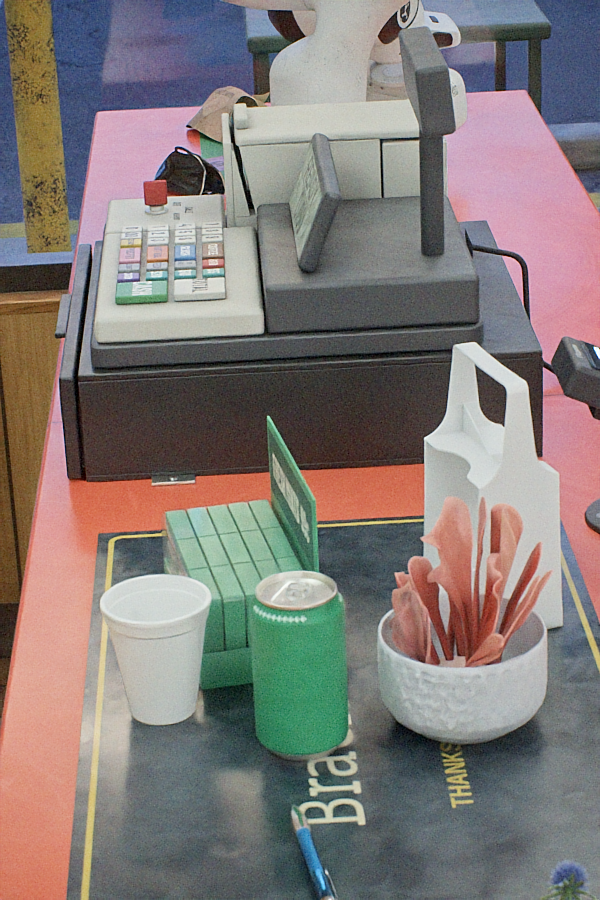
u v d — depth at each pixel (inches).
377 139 87.02
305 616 59.55
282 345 78.81
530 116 126.17
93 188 116.04
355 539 74.65
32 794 60.52
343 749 61.94
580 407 84.98
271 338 78.72
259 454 80.04
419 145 79.29
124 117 129.78
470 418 68.81
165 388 78.90
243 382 78.95
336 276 78.71
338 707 61.02
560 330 93.04
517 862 56.40
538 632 62.89
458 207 110.17
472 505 70.72
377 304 78.55
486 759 61.13
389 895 55.28
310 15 110.65
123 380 78.72
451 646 63.54
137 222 88.99
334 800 59.49
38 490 79.86
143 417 79.29
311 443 79.97
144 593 64.42
